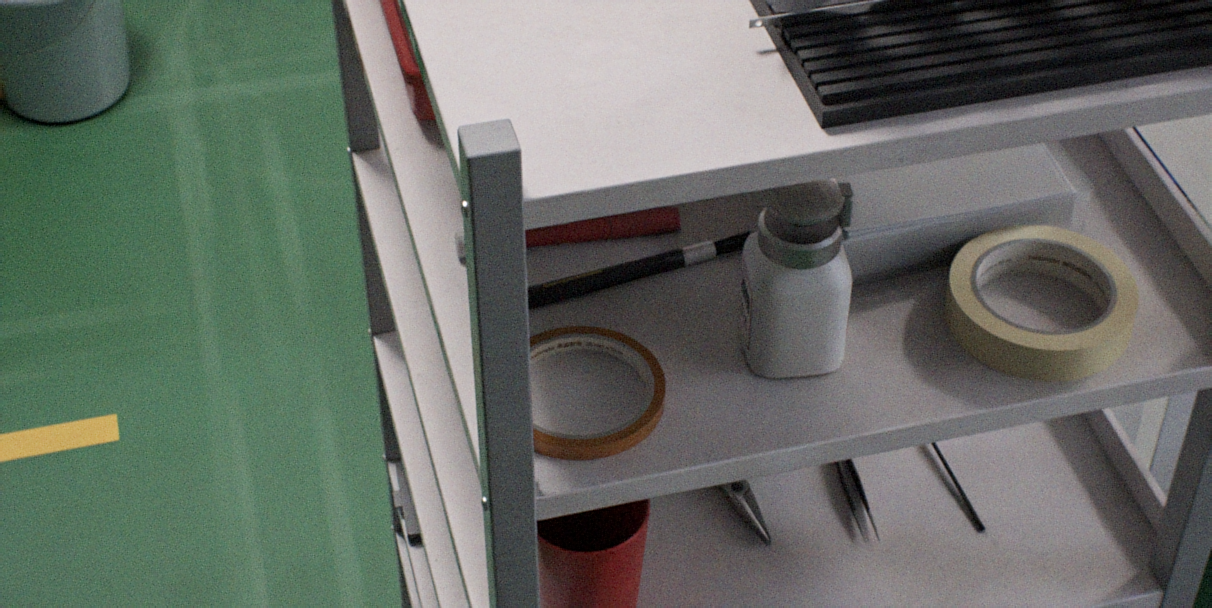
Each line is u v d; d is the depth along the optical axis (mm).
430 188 1197
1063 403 1067
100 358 2758
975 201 1136
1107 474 1291
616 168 890
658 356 1087
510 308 913
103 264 2907
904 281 1133
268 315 2823
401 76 1284
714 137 907
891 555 1239
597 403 1059
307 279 2881
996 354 1071
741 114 920
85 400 2696
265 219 2984
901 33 947
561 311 1114
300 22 3377
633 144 903
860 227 1119
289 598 2437
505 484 993
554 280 1119
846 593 1217
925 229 1124
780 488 1282
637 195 888
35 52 3015
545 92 933
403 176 1206
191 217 2988
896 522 1260
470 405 1058
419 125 1244
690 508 1269
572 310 1115
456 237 1141
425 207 1183
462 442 1313
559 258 1148
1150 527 1256
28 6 2950
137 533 2517
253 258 2916
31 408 2684
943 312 1113
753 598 1214
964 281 1097
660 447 1035
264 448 2628
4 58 3067
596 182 882
